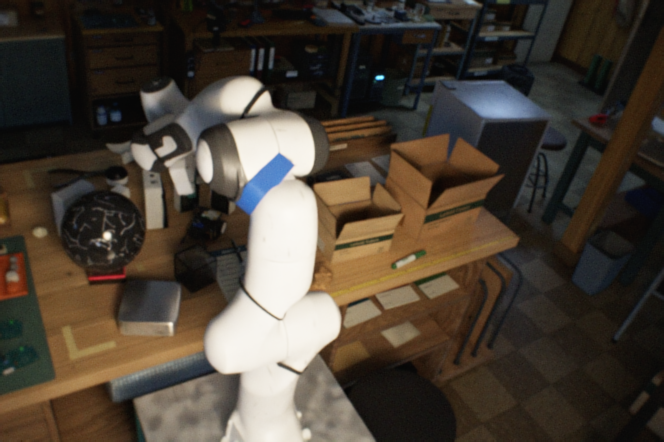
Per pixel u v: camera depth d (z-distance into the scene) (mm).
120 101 3769
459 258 1696
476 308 2513
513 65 5263
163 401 1193
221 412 1198
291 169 833
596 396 2493
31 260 1373
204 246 1527
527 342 2710
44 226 1484
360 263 1592
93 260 1235
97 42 3185
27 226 1472
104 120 3517
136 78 3444
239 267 1491
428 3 4508
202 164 811
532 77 5135
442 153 1889
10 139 3369
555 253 3347
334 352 1719
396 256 1646
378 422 1473
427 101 4967
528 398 2423
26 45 3162
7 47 3110
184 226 1590
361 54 4216
